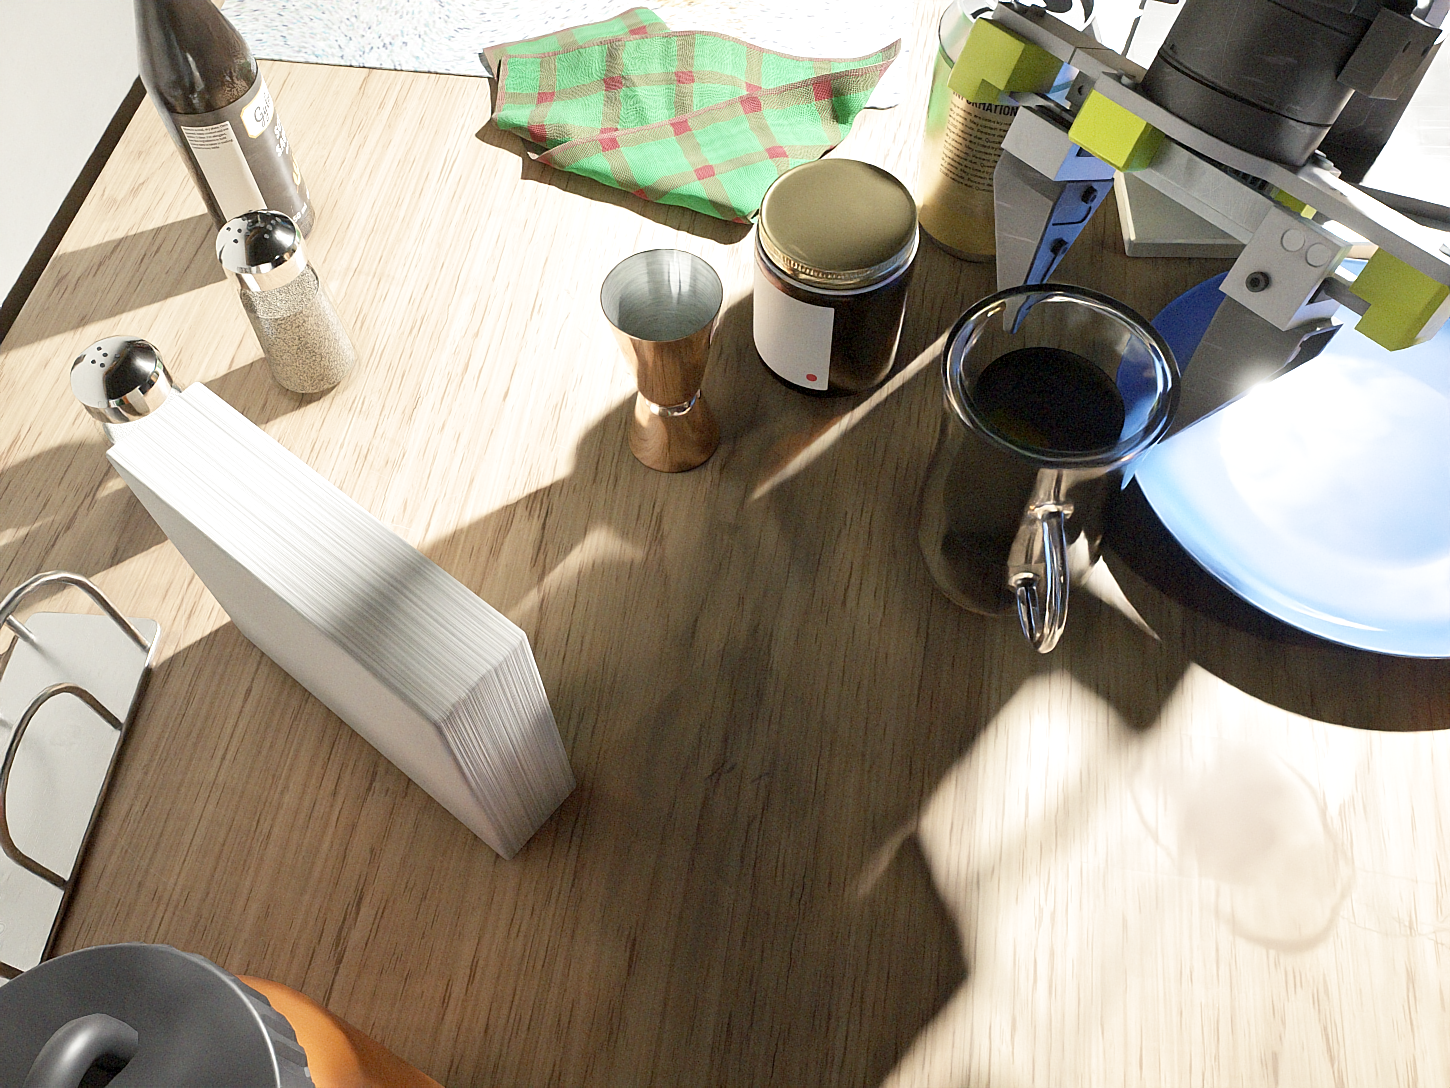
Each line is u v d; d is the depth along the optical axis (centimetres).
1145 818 44.7
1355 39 33.2
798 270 48.4
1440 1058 40.4
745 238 59.7
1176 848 44.1
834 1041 41.0
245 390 55.5
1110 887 43.4
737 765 46.0
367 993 42.0
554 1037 41.2
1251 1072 40.3
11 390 55.7
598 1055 40.9
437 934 43.0
